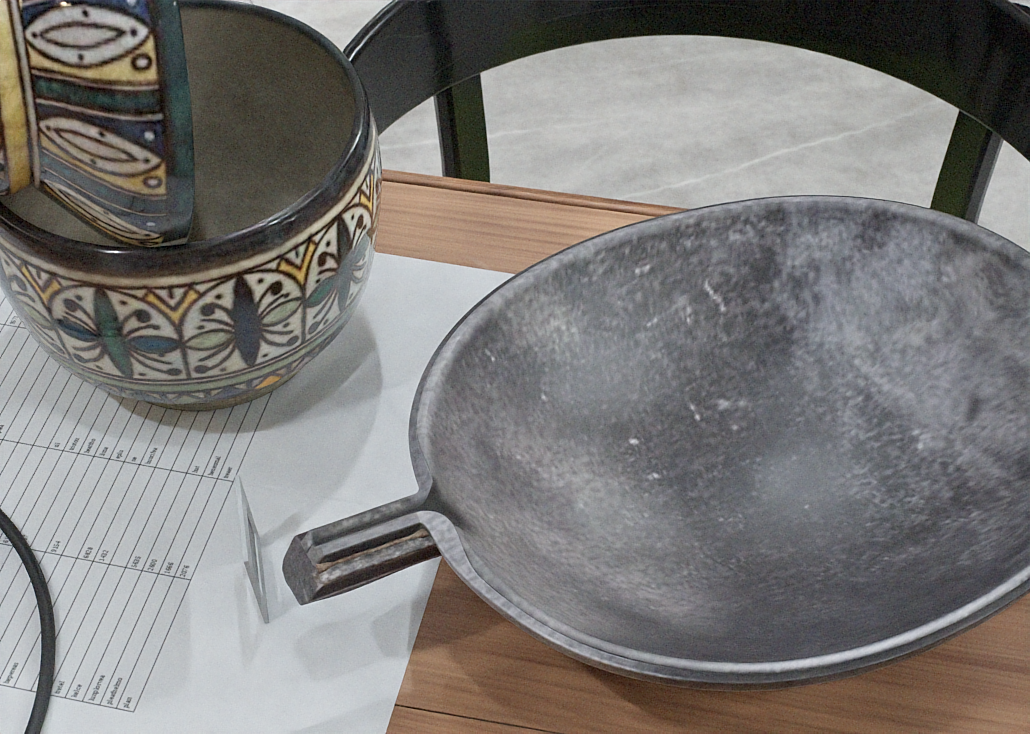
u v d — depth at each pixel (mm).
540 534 791
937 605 739
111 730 779
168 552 845
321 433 895
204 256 779
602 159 2180
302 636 812
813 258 880
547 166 2172
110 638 812
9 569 839
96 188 736
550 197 1015
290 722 782
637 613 770
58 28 694
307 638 811
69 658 805
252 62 925
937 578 772
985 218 2104
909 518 821
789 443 865
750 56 2317
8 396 913
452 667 801
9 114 715
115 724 781
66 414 904
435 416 782
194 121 954
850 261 877
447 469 769
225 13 901
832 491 846
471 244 989
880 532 821
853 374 873
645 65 2305
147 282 781
